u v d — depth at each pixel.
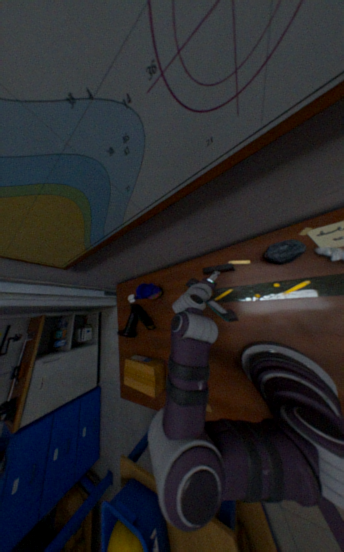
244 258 0.483
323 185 0.303
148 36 0.110
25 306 1.294
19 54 0.111
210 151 0.196
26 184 0.210
